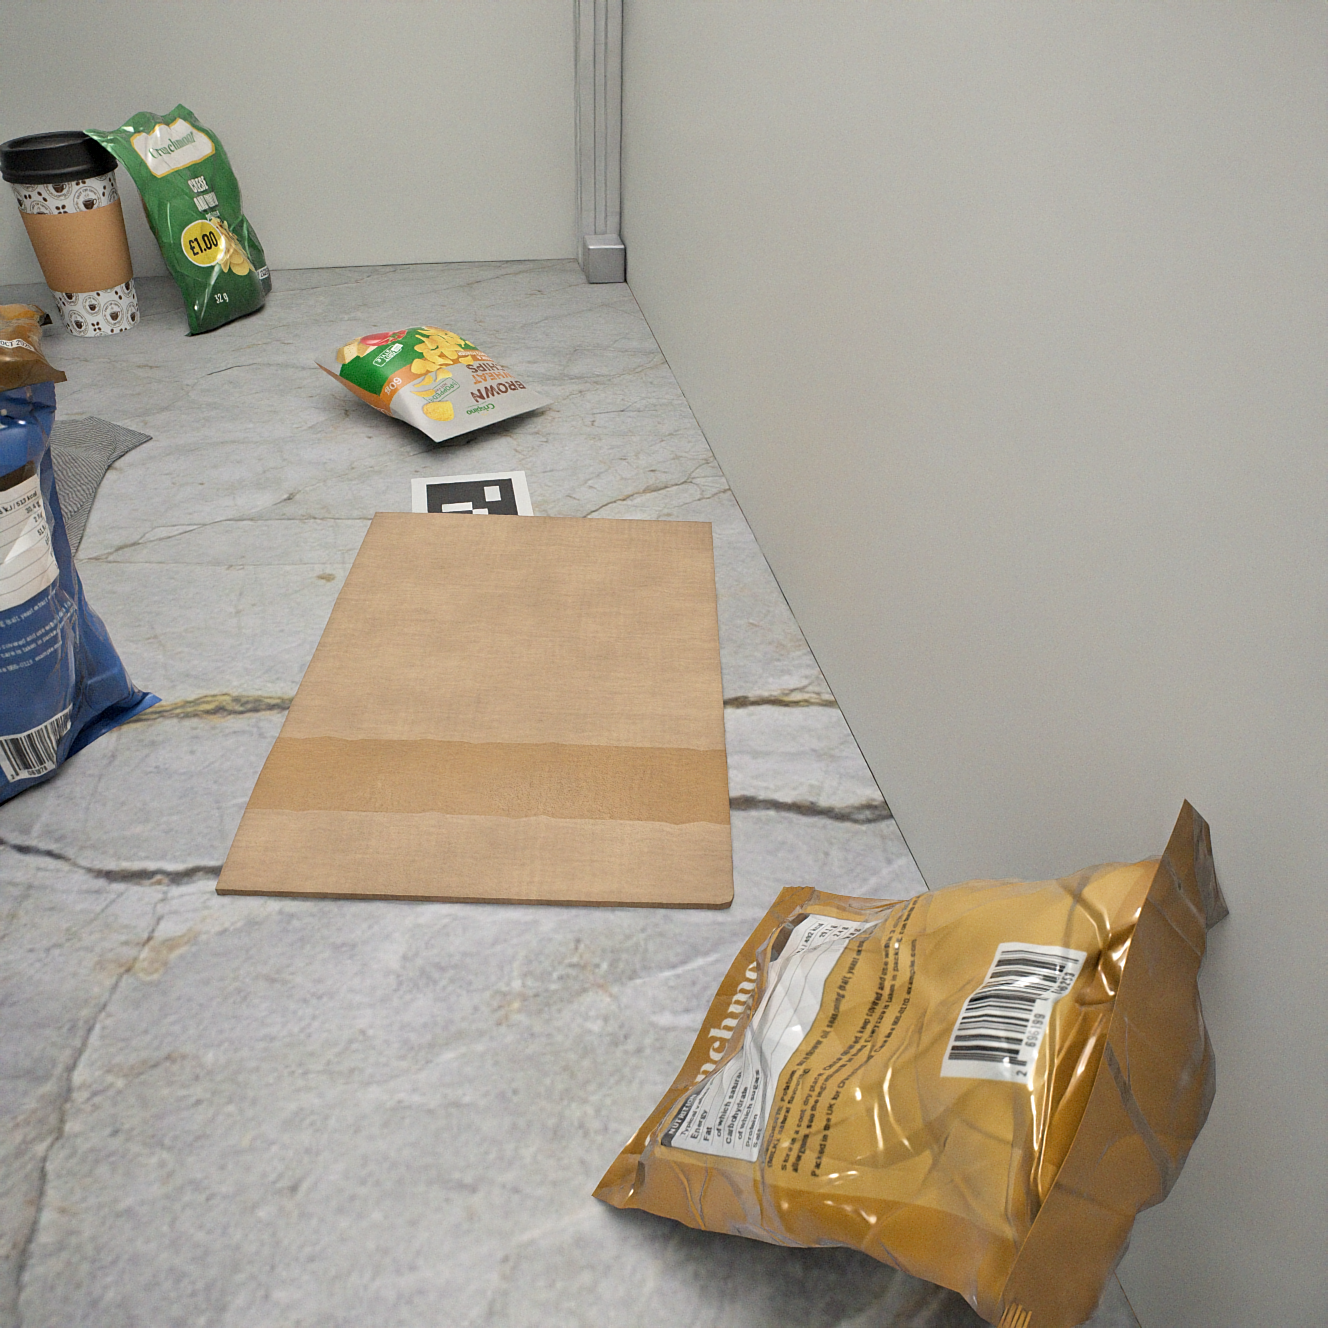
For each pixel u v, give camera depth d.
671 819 0.446
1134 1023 0.218
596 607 0.566
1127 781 0.285
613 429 0.750
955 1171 0.222
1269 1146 0.239
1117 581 0.281
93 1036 0.359
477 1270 0.306
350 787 0.451
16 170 0.763
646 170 0.856
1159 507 0.260
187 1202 0.316
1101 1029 0.219
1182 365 0.245
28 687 0.419
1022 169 0.304
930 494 0.391
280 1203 0.318
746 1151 0.277
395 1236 0.312
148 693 0.503
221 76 0.888
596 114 0.945
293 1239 0.310
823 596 0.524
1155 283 0.252
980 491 0.352
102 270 0.828
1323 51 0.193
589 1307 0.299
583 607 0.566
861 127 0.417
